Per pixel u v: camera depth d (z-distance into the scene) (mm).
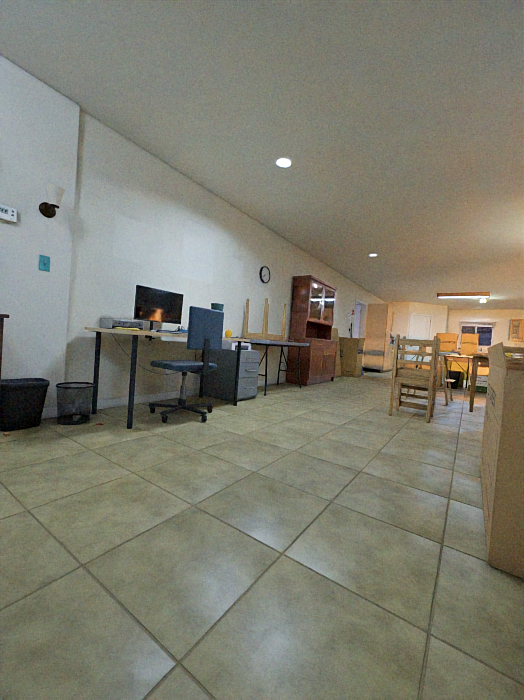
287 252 5230
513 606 899
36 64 2046
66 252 2398
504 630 817
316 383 5632
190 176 3346
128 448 1882
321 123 2396
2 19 1757
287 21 1652
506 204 3445
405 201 3549
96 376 2558
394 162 2826
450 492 1613
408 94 2065
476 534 1247
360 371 7599
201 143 2757
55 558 953
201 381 3578
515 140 2425
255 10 1609
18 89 2081
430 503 1475
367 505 1413
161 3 1609
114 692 613
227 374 3515
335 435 2475
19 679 623
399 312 10874
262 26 1688
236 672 666
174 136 2687
